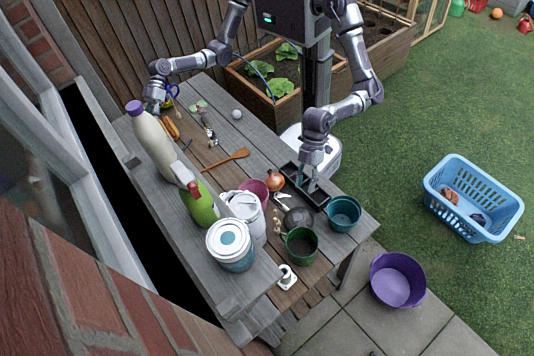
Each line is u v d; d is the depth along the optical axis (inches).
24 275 4.93
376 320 62.35
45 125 25.81
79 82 46.64
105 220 28.40
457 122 91.63
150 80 43.68
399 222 74.63
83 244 29.72
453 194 74.53
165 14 69.51
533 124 88.66
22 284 4.70
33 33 38.28
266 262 24.81
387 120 94.48
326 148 37.52
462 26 123.00
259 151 48.48
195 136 51.65
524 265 64.88
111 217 28.65
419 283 61.61
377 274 67.80
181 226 27.43
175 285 26.62
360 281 67.39
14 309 4.08
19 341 3.71
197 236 26.71
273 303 35.69
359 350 59.35
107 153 36.73
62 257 6.87
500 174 79.56
